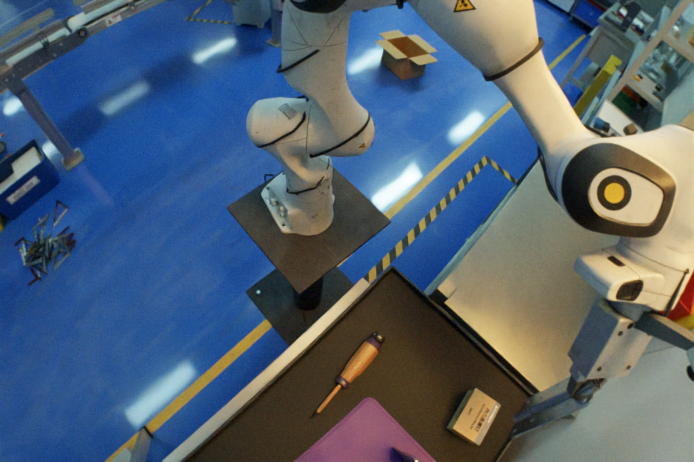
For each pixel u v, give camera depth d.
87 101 2.199
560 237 0.827
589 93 2.136
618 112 1.243
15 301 1.474
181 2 2.977
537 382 0.650
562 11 3.992
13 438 1.163
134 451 1.070
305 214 0.842
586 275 0.286
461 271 0.755
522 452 0.662
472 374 0.663
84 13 1.281
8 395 1.251
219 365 1.482
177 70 2.394
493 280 0.752
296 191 0.766
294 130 0.585
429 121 2.313
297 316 1.610
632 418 0.440
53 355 1.387
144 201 1.832
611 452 0.427
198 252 1.723
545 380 0.653
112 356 1.435
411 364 0.665
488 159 2.204
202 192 1.888
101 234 1.714
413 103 2.388
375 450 0.583
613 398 0.527
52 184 1.796
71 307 1.511
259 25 2.709
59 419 1.255
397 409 0.623
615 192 0.238
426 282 1.758
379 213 0.964
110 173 1.903
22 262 1.580
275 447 0.573
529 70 0.320
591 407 0.570
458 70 2.677
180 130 2.095
